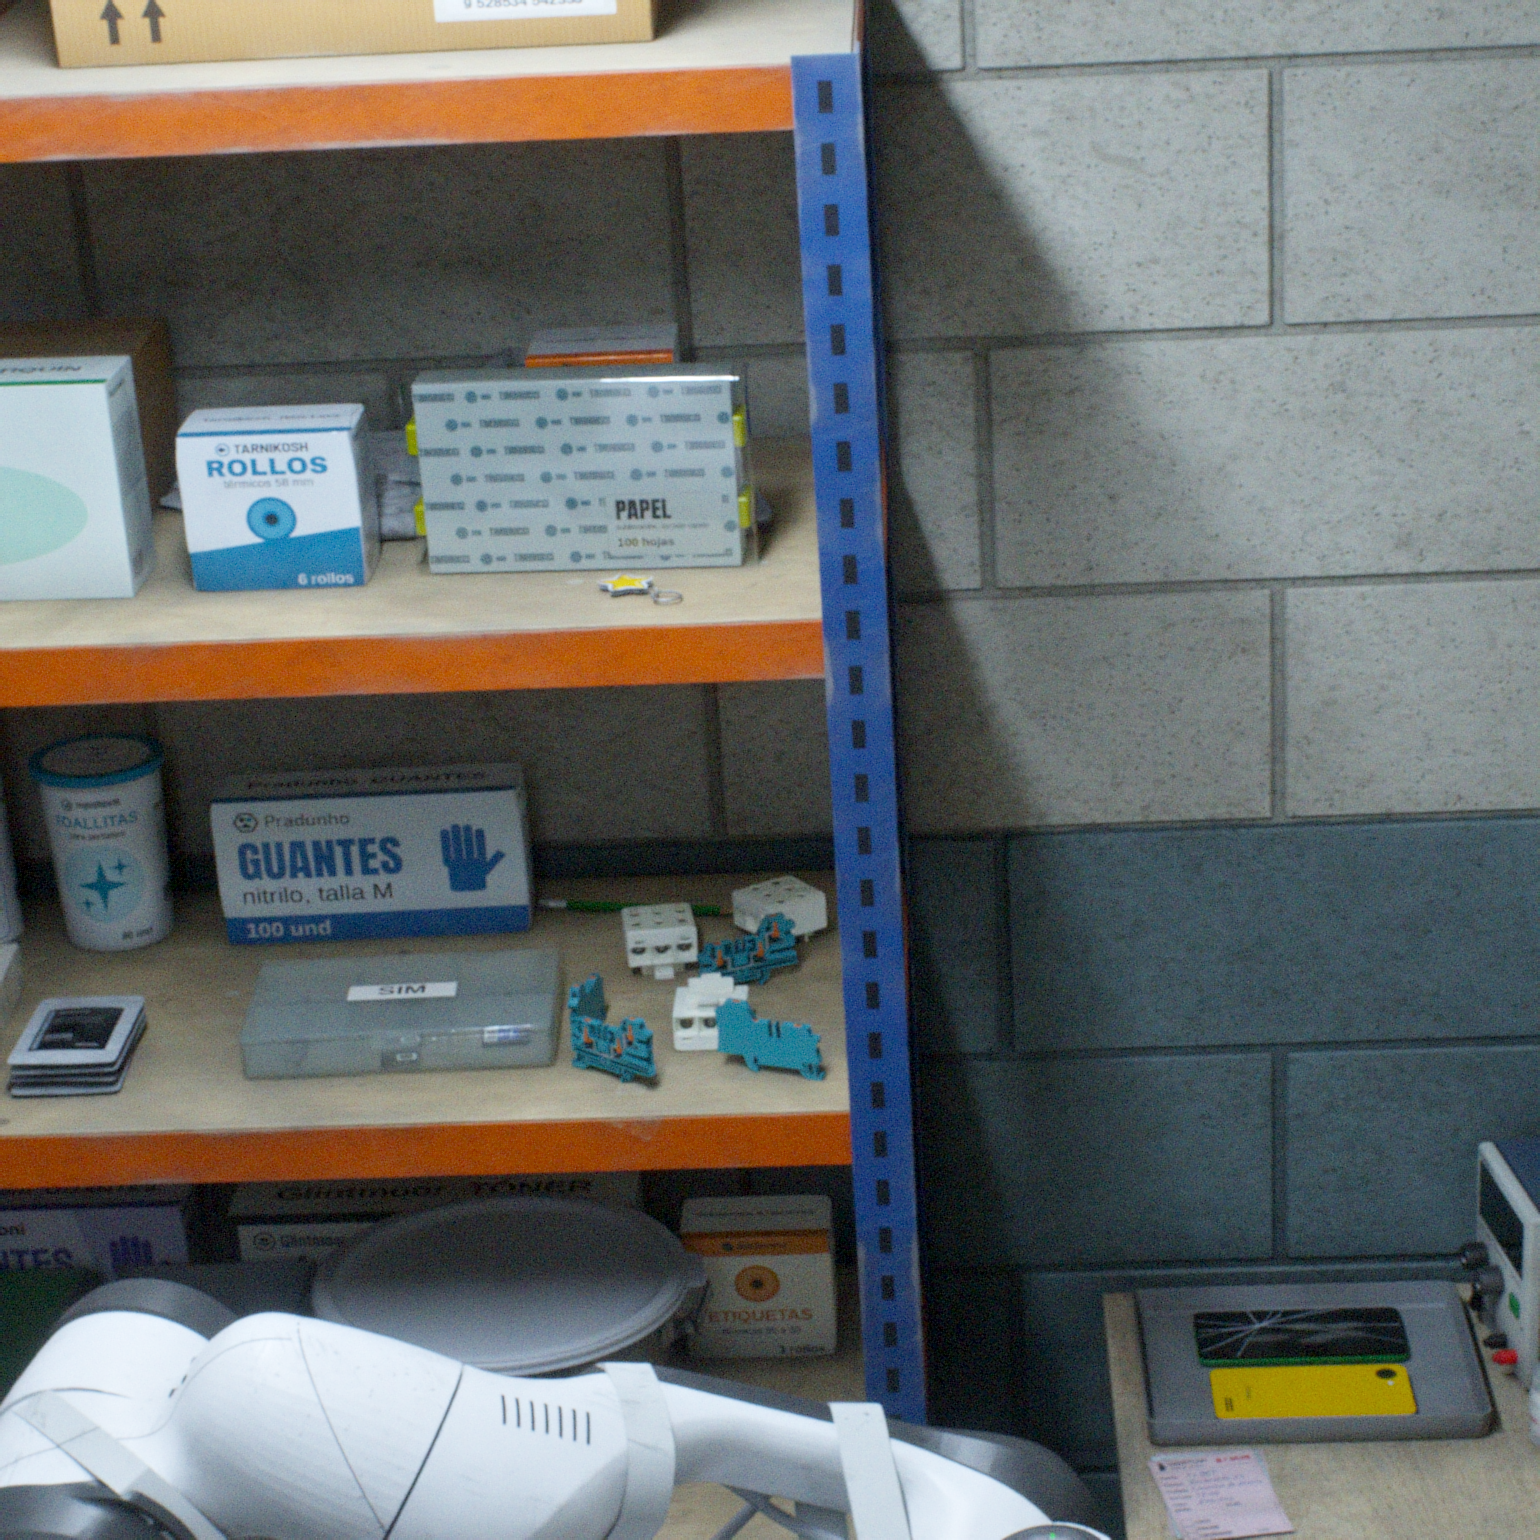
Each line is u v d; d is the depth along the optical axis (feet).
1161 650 8.856
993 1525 5.710
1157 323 8.526
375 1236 8.851
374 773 8.803
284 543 7.683
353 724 8.996
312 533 7.672
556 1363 8.279
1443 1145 9.381
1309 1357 9.148
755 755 8.997
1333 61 8.283
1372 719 8.914
